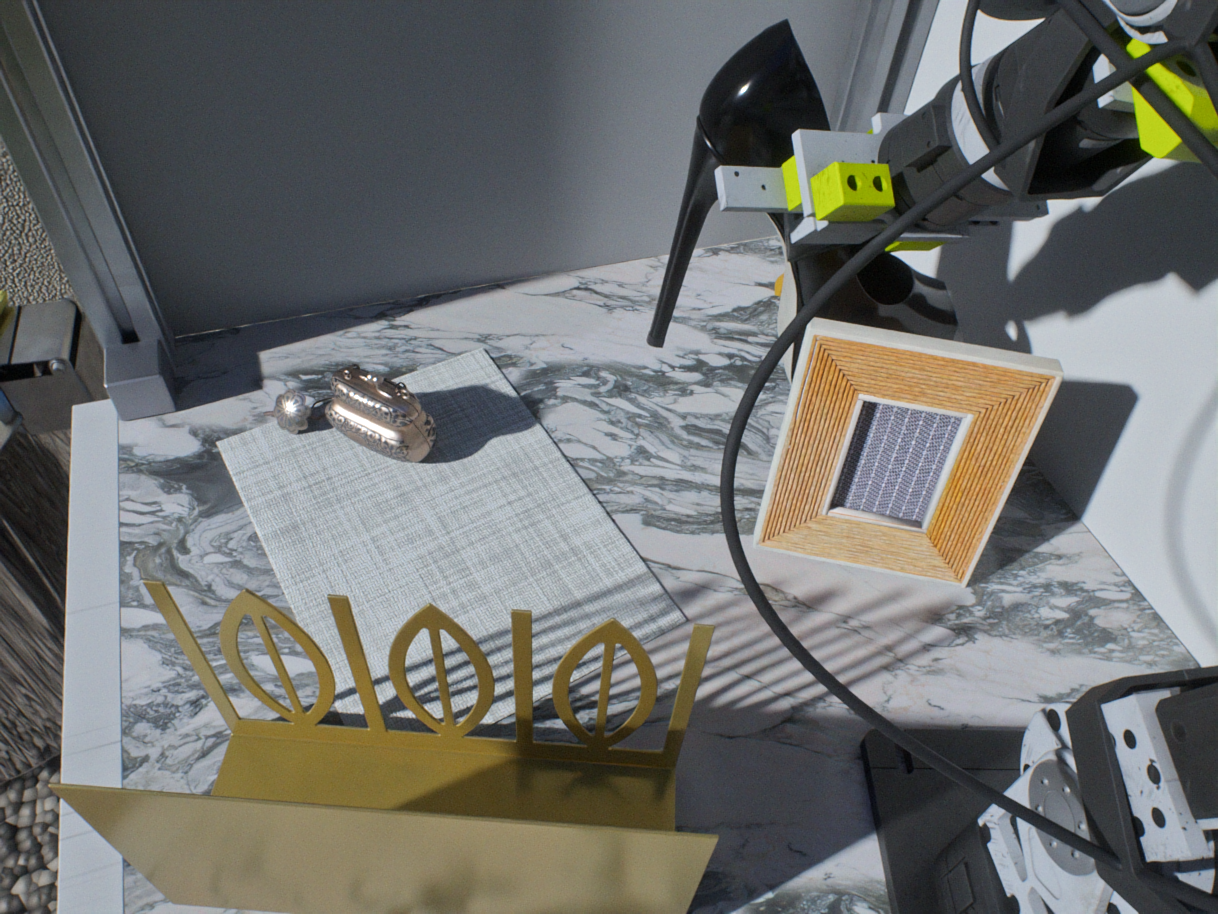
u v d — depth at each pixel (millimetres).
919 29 667
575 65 642
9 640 1024
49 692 1113
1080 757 332
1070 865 343
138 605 547
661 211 763
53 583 1053
